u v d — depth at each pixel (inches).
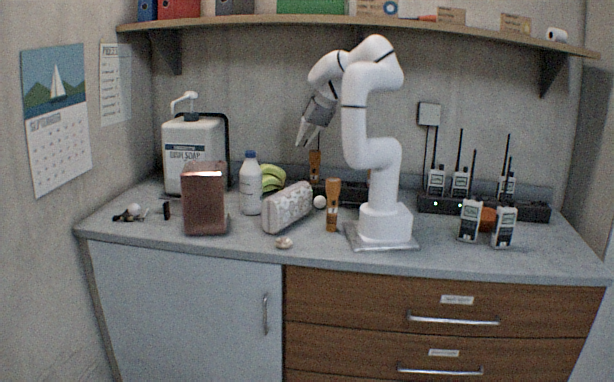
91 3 46.40
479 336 45.21
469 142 61.24
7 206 37.31
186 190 46.58
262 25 60.01
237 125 66.64
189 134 55.28
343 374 49.97
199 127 54.81
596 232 48.83
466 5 54.09
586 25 50.18
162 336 52.97
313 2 51.61
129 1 55.17
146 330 53.17
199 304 49.76
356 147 42.05
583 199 53.69
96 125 52.74
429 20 51.76
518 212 53.60
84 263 52.08
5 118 35.56
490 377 46.78
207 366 53.44
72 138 47.65
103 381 56.60
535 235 49.87
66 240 48.33
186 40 62.96
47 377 43.46
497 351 45.26
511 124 58.99
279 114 64.89
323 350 49.04
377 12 47.89
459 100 59.33
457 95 59.13
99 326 55.91
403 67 59.17
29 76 37.98
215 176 46.14
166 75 65.56
